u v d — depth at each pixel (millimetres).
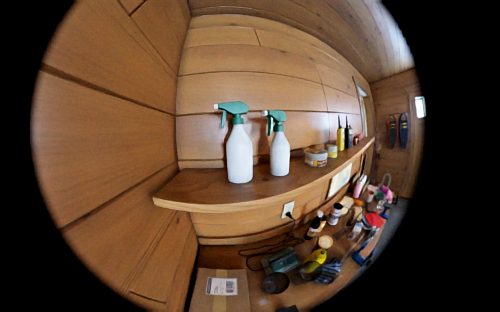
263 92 367
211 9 346
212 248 285
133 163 132
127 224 62
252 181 226
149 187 162
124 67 100
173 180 233
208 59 365
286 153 226
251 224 339
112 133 92
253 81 368
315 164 221
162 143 251
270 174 250
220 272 123
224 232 331
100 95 63
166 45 228
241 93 363
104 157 70
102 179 56
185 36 364
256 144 357
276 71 376
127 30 68
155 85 214
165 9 141
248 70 369
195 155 346
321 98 384
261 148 357
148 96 190
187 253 174
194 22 376
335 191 351
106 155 74
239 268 156
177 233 191
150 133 200
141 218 101
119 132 107
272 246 256
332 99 391
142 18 86
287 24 410
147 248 63
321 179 157
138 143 156
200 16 383
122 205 74
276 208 347
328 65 408
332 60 419
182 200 151
